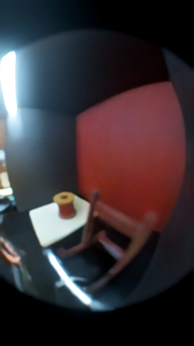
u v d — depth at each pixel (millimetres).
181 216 58
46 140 243
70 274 56
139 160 160
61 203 178
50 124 240
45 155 250
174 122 89
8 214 158
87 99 189
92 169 276
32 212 196
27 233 123
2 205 225
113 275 55
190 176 62
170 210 111
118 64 60
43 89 112
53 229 150
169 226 86
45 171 257
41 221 169
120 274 55
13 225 127
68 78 98
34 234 128
